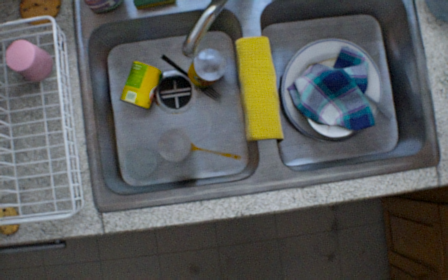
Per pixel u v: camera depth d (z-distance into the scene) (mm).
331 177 1232
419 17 1256
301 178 1234
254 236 2132
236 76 1423
